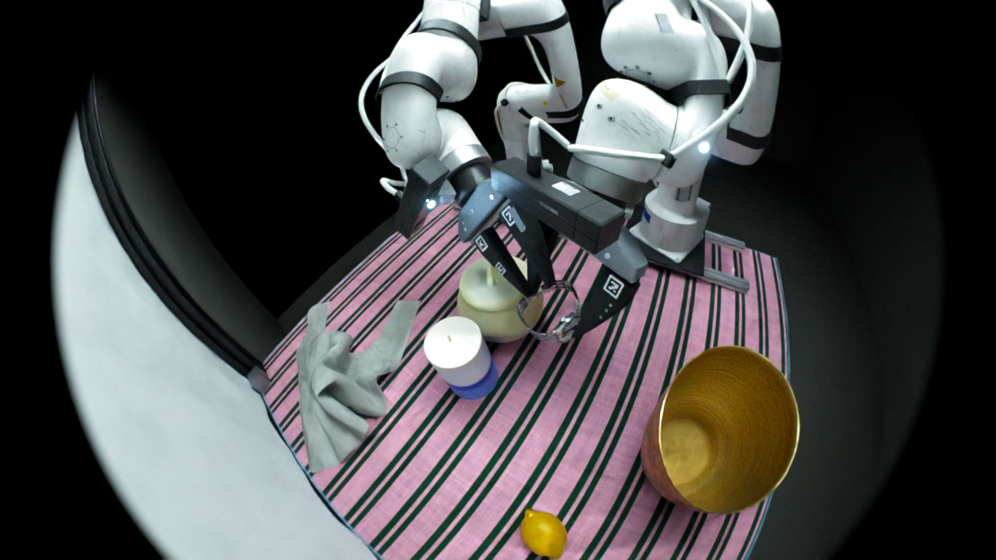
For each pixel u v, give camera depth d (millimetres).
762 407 186
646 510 210
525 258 567
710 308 399
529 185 205
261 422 308
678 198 414
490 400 365
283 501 176
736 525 140
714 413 254
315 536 153
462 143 302
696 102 161
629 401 326
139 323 126
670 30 144
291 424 344
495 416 346
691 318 395
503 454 304
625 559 166
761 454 152
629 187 215
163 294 214
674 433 273
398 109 254
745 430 200
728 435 223
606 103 190
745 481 143
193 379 199
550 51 336
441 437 330
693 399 272
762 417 181
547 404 348
